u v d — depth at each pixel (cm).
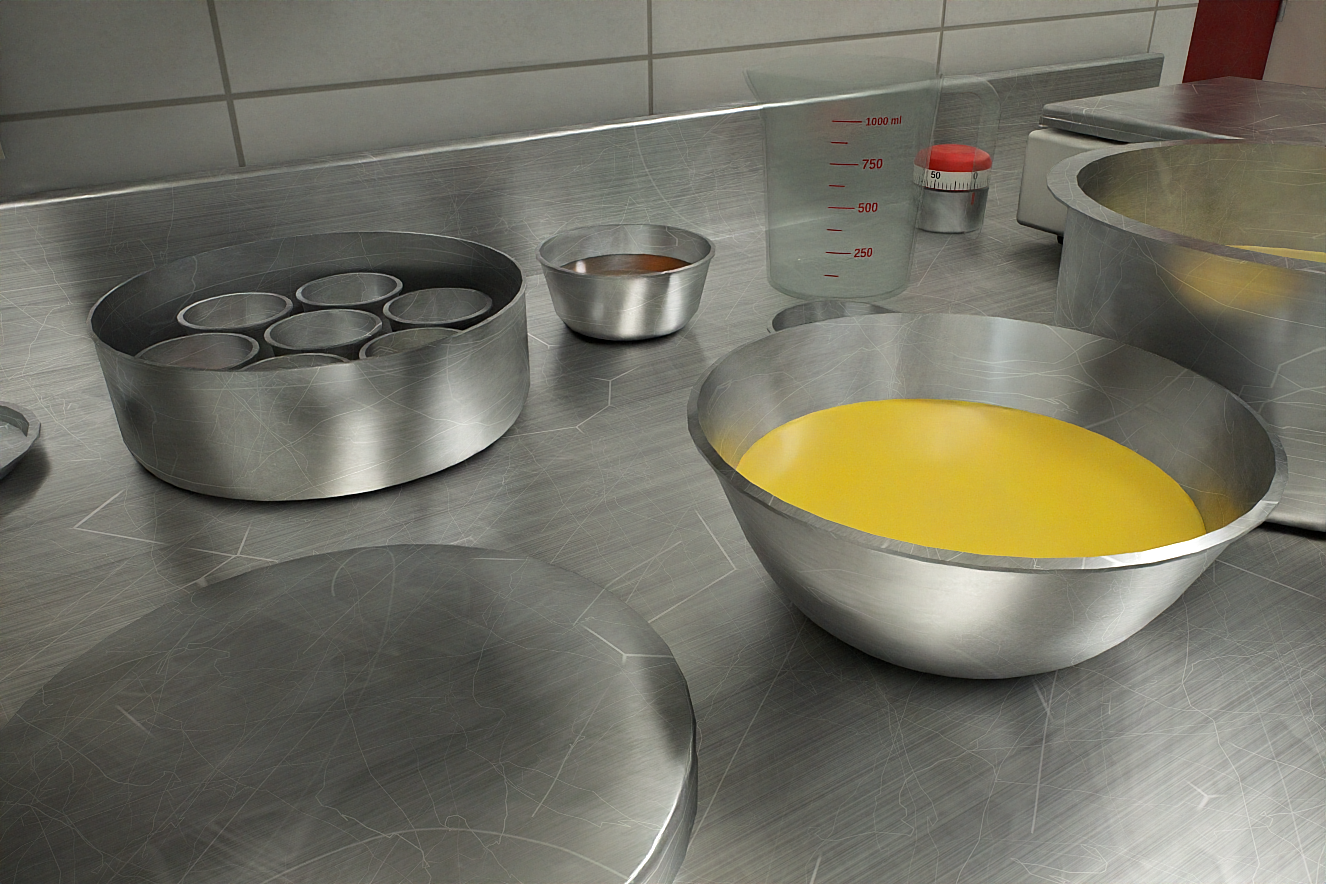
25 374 62.4
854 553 32.0
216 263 60.8
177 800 29.9
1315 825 31.8
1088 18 102.6
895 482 41.4
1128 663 38.5
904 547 30.7
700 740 35.2
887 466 42.5
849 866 30.6
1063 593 31.0
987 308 71.3
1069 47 102.8
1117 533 38.0
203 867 27.8
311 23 65.4
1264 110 77.4
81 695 34.0
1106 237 48.0
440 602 38.2
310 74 66.5
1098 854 30.9
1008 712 36.3
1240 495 36.6
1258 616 40.9
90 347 63.7
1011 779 33.5
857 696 37.0
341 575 39.8
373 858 28.0
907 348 47.7
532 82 74.6
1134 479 41.4
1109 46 105.8
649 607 41.8
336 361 51.8
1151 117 75.4
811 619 38.4
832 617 36.0
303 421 46.5
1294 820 32.0
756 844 31.3
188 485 49.1
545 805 29.7
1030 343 46.5
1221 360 44.4
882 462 42.8
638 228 71.9
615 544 45.8
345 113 68.6
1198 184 60.9
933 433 45.1
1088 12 102.3
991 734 35.3
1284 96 82.5
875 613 33.9
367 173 68.7
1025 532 38.1
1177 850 31.0
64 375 62.5
